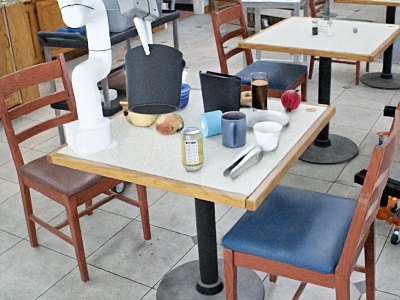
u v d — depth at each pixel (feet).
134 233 8.647
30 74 7.787
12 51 13.256
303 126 6.034
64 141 9.899
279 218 5.921
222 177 5.056
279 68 10.969
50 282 7.606
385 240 8.030
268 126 5.587
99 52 5.759
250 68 11.115
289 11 24.249
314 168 10.296
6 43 13.049
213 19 10.399
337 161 10.368
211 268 6.875
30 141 12.343
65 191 6.898
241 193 4.766
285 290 7.169
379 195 5.087
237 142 5.577
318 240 5.497
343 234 5.597
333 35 9.790
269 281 7.363
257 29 15.336
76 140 5.617
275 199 6.297
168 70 4.756
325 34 9.887
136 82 4.757
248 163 5.159
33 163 7.606
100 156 5.638
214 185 4.926
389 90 14.021
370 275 6.408
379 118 12.337
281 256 5.397
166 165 5.355
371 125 11.997
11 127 7.526
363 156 10.627
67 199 6.919
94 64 5.606
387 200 8.202
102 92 9.704
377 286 7.097
